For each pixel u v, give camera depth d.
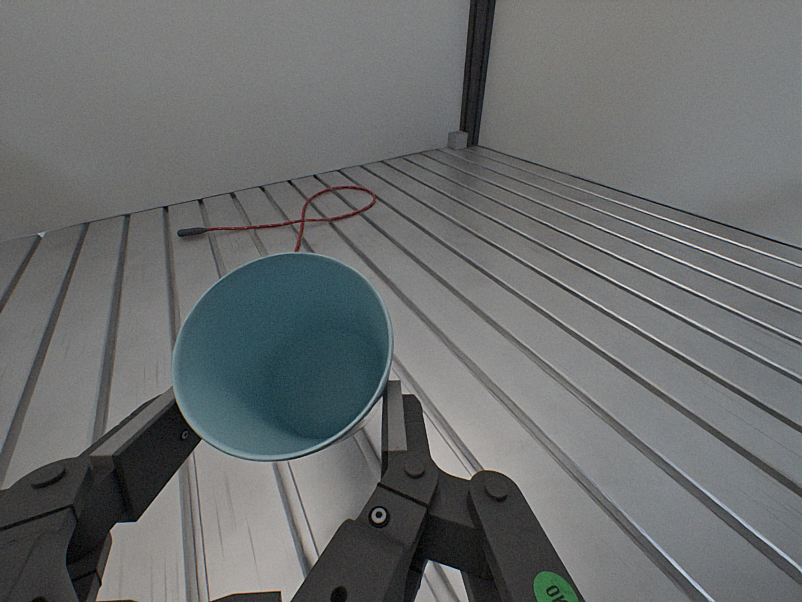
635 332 0.314
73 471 0.067
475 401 0.250
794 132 0.386
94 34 0.409
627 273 0.380
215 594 0.165
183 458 0.098
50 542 0.052
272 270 0.117
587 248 0.426
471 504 0.066
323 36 0.545
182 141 0.518
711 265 0.391
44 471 0.065
